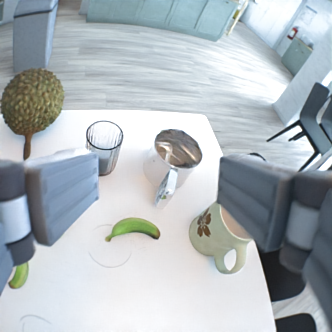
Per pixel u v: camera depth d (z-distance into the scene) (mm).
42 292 278
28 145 391
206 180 521
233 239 328
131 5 2248
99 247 364
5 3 1639
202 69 2354
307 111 1676
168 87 1938
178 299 351
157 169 431
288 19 3699
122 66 1923
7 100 324
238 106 2155
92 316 287
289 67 3885
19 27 1115
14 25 1070
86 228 375
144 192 454
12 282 249
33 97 336
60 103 410
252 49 3689
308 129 1604
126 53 2081
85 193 57
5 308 223
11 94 320
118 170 462
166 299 346
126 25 2538
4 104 328
